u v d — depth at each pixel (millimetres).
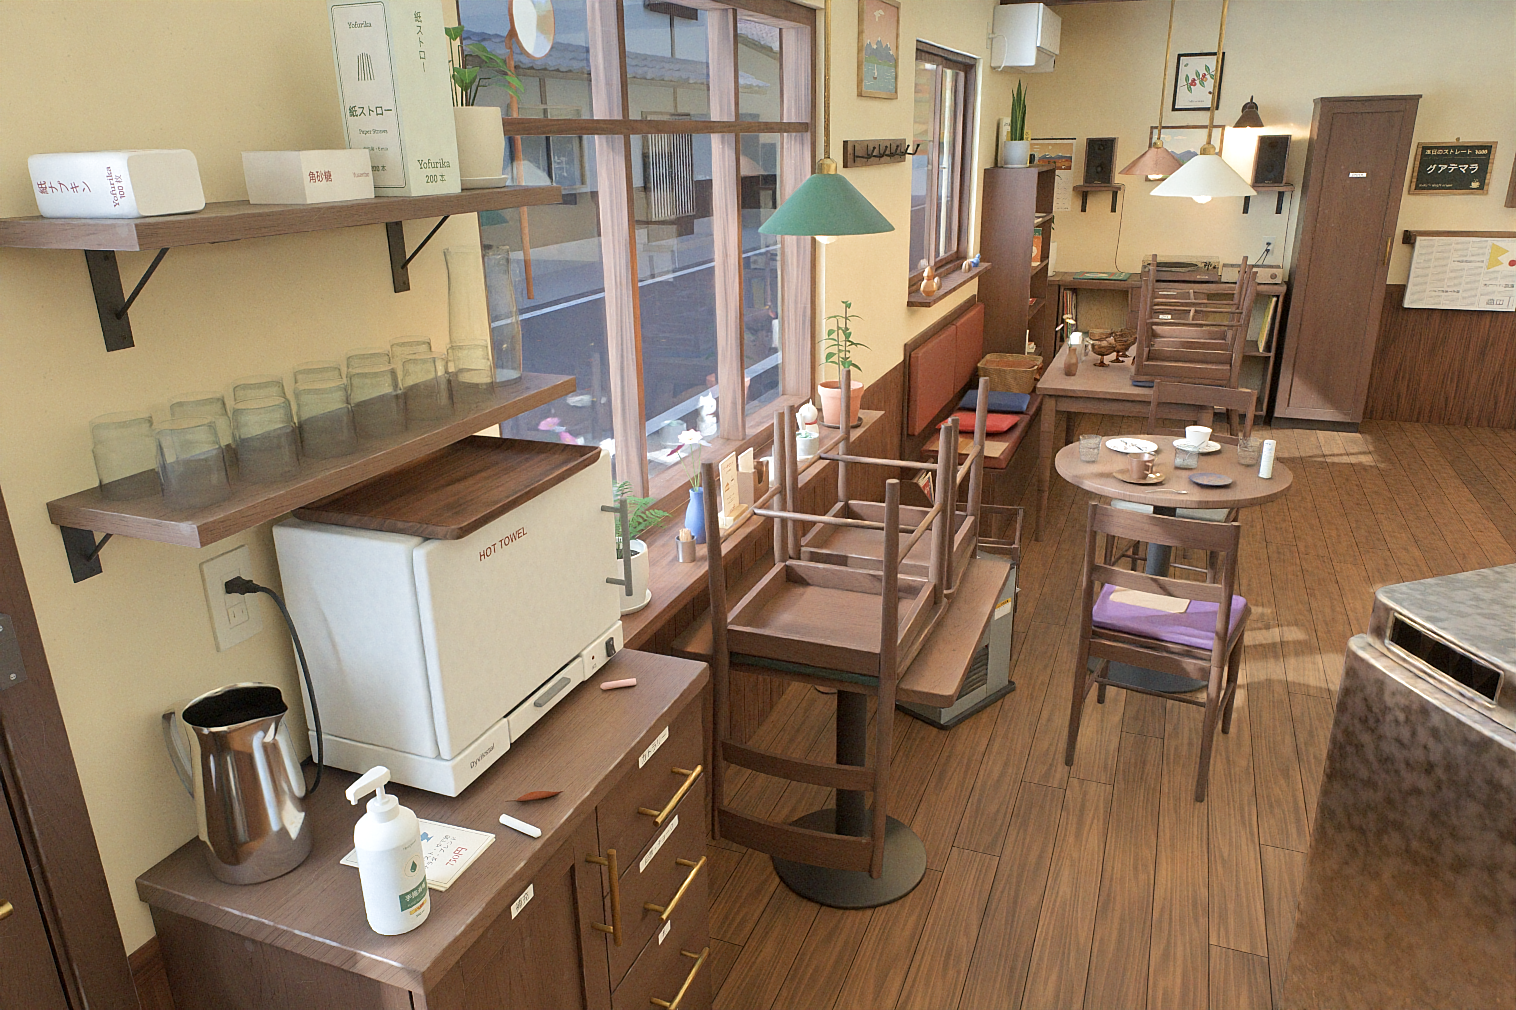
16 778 1081
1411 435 6136
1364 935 1785
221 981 1246
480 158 1436
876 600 2293
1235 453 3447
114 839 1203
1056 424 6500
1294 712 3257
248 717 1259
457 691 1327
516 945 1288
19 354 1045
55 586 1105
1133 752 3063
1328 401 6144
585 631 1614
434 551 1254
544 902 1340
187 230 967
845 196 2044
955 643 2199
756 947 2352
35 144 1037
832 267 3407
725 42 2622
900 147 3948
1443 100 5847
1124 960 2296
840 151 3353
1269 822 2744
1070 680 3470
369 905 1126
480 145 1429
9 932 1096
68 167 974
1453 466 5567
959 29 4723
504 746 1440
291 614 1353
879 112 3707
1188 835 2699
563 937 1397
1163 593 2694
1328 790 1851
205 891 1206
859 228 2014
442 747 1328
